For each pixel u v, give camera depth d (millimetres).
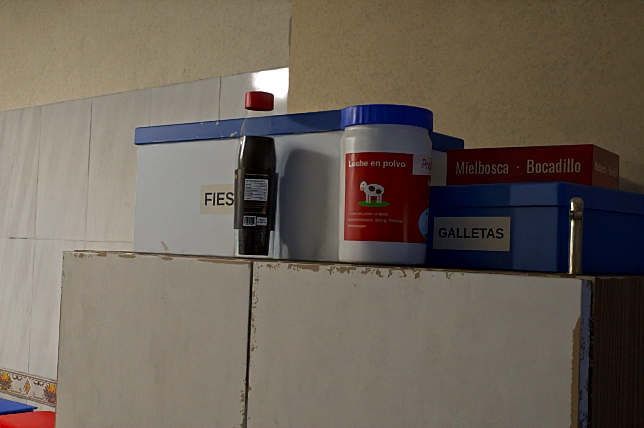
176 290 932
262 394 836
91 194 1761
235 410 861
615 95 1029
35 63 1937
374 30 1283
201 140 1027
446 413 695
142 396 963
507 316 663
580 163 800
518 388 653
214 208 1007
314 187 917
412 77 1232
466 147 1165
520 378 653
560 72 1078
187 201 1036
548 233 759
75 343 1058
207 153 1019
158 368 946
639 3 1015
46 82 1901
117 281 1006
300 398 803
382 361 741
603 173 823
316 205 914
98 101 1761
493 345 670
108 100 1737
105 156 1734
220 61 1513
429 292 712
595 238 794
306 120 923
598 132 1041
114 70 1729
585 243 781
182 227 1039
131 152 1676
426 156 813
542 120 1091
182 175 1044
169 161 1059
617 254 822
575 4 1069
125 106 1697
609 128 1032
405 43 1243
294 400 808
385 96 1263
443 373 699
